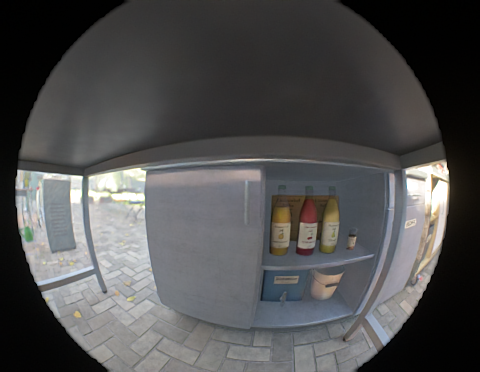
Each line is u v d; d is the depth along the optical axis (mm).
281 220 530
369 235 406
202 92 150
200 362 240
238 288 438
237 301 437
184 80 122
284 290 592
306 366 146
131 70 80
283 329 442
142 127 224
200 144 325
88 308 250
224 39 68
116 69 67
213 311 460
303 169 487
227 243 452
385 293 233
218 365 233
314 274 594
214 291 460
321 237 520
